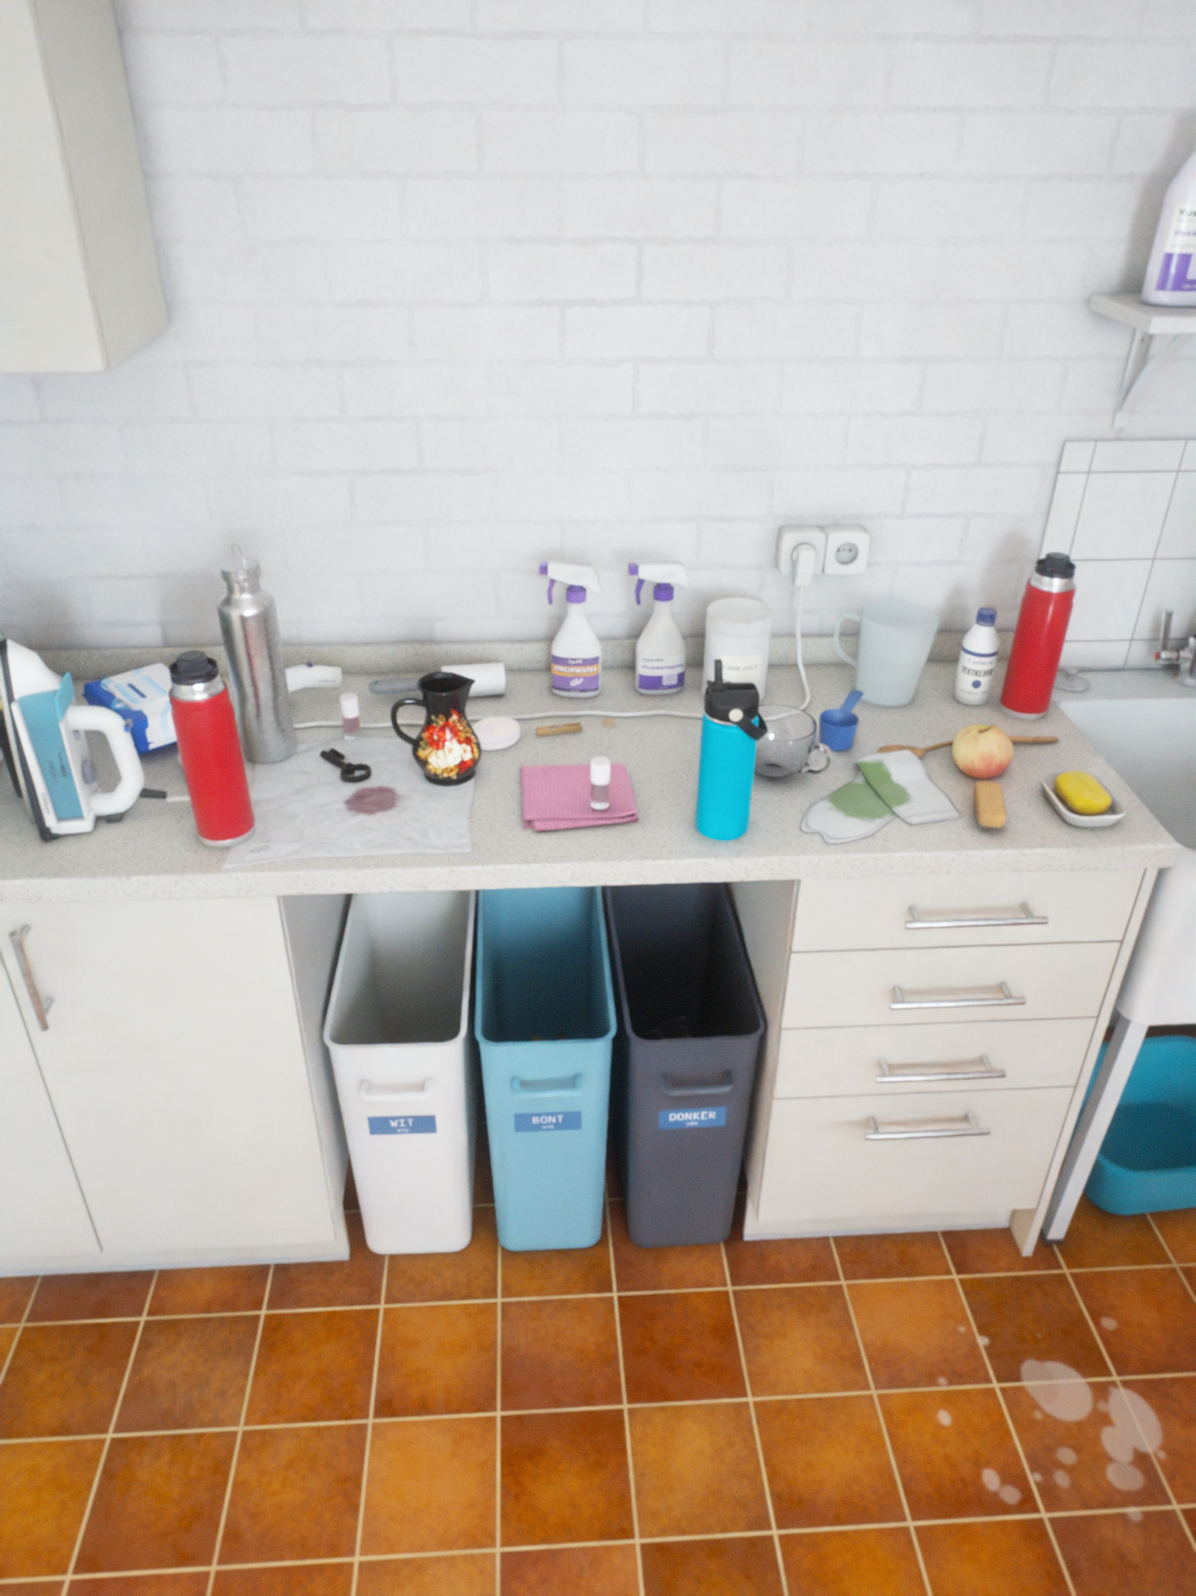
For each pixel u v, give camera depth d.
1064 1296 2.014
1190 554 1.985
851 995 1.719
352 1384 1.871
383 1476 1.749
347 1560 1.650
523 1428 1.812
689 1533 1.684
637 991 2.340
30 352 1.410
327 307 1.701
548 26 1.535
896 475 1.888
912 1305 1.998
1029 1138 1.913
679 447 1.842
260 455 1.808
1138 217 1.705
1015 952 1.694
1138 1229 2.132
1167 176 1.678
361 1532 1.682
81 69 1.371
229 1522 1.692
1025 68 1.595
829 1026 1.755
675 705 1.905
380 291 1.694
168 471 1.812
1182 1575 1.641
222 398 1.759
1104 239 1.718
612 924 2.044
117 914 1.558
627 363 1.769
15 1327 1.951
